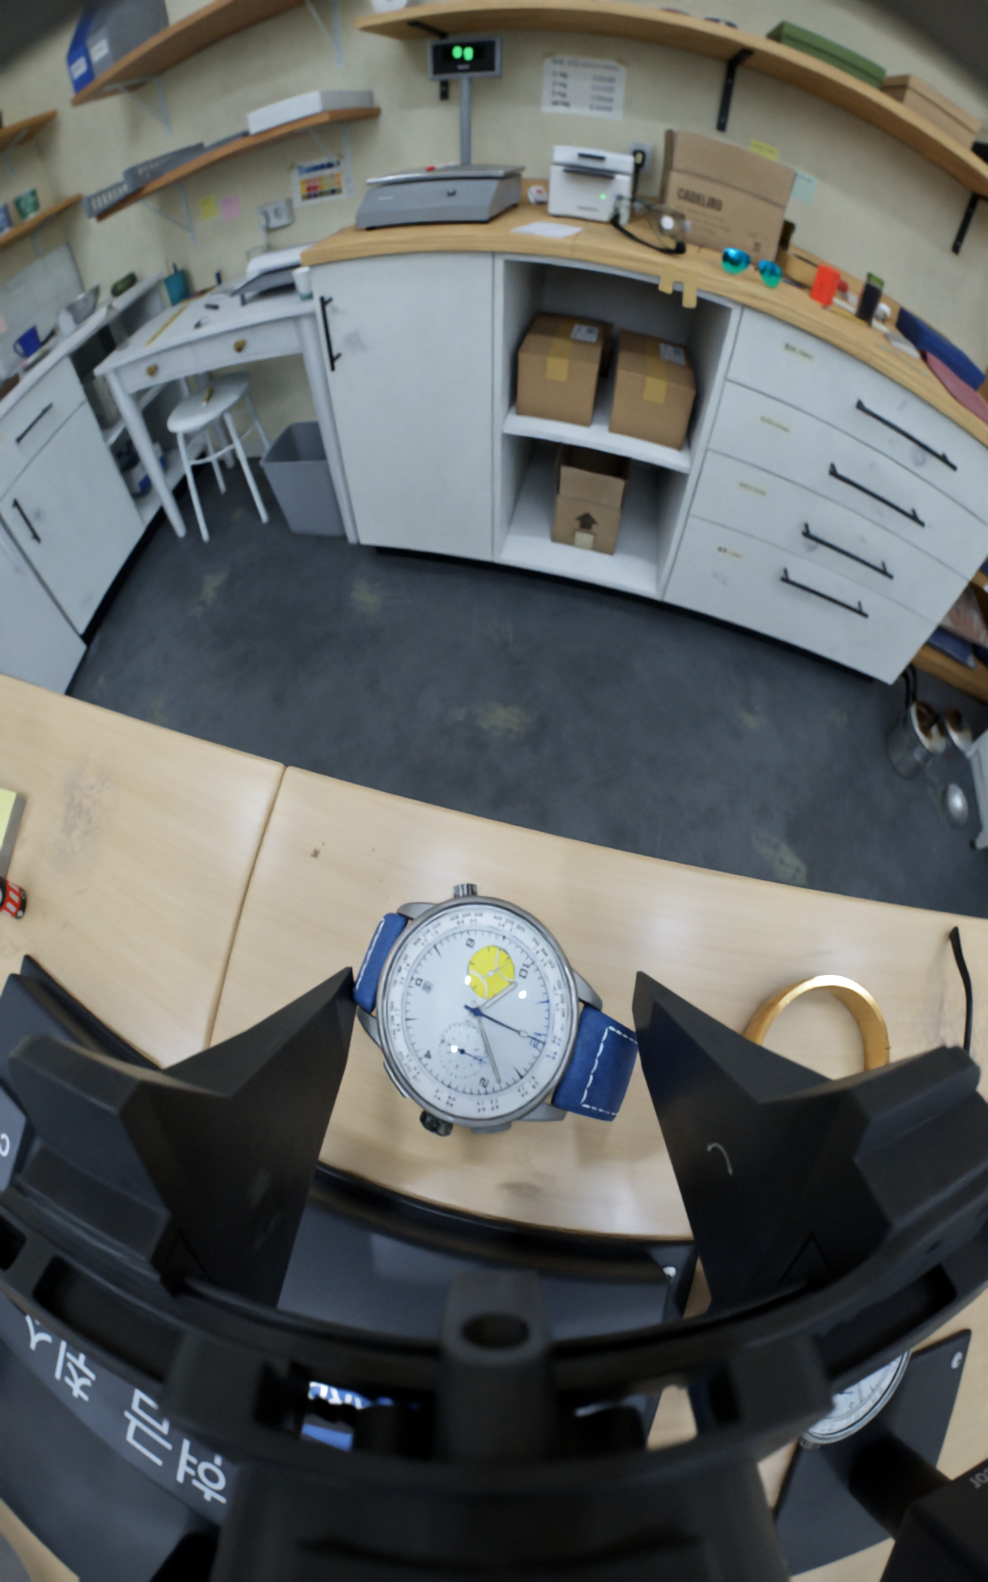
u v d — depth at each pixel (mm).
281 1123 72
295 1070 80
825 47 274
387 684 1274
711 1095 76
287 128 544
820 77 329
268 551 1484
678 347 969
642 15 333
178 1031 137
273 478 1297
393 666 1297
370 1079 138
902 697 1348
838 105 418
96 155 537
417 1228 109
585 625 1370
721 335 730
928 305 712
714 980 154
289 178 811
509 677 1292
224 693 1255
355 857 167
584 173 615
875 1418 66
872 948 156
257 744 1194
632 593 1389
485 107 666
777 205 581
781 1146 55
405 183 649
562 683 1290
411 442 1057
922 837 1144
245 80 516
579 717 1252
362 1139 130
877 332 664
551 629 1359
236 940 153
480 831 173
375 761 1187
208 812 171
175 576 1455
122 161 596
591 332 961
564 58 531
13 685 194
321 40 468
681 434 957
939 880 1089
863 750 1253
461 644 1330
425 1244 101
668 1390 91
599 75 556
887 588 999
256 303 875
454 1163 129
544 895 165
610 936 160
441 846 170
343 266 694
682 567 1190
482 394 929
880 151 463
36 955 137
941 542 822
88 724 184
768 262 579
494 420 981
